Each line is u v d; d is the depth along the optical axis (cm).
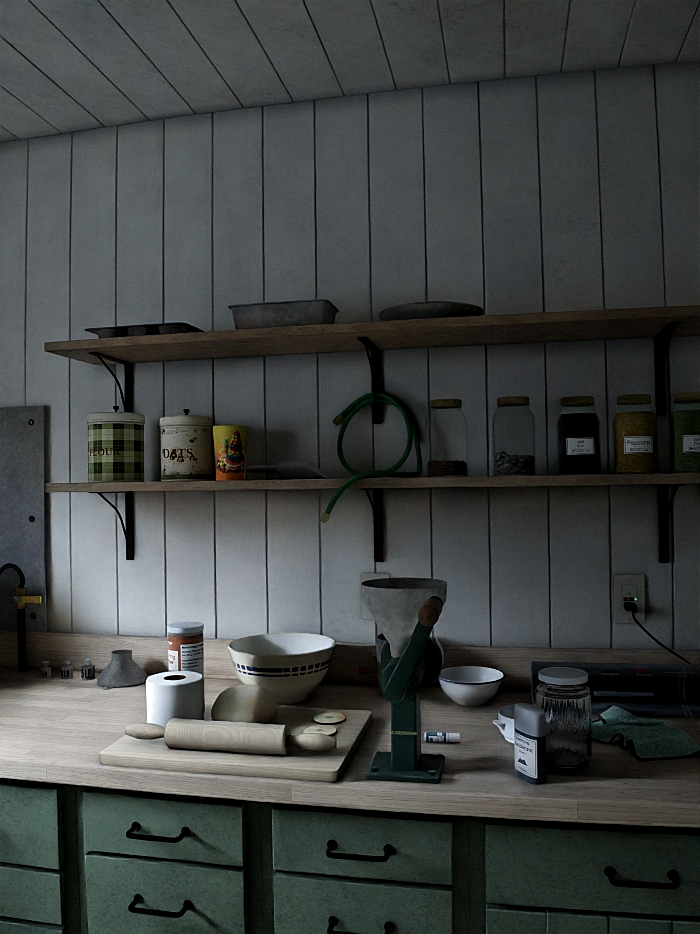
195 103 192.0
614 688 155.3
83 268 204.0
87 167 204.5
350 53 170.3
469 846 122.2
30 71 173.6
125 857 132.9
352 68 176.8
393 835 122.6
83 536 202.3
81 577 202.2
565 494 177.5
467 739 143.4
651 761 129.2
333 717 150.6
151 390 199.1
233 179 195.8
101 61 170.7
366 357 187.7
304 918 125.4
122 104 191.3
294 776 124.7
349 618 187.3
